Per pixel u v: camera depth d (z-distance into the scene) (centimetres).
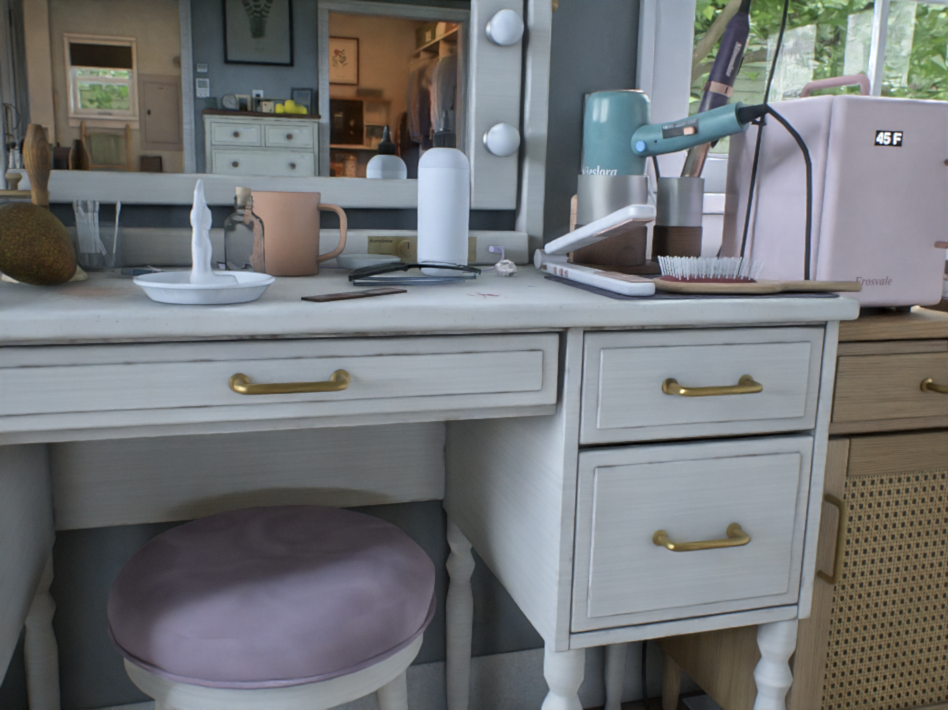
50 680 121.7
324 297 83.9
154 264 112.1
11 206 85.1
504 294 92.3
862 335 107.4
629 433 93.4
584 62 134.4
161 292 78.5
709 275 96.4
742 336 95.2
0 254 84.8
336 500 131.9
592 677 153.3
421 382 85.4
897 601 119.4
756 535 100.2
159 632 88.2
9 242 84.4
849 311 96.2
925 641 122.3
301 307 79.6
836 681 118.9
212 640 86.8
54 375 75.8
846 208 107.9
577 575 94.7
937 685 124.5
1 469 90.4
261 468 127.7
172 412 79.4
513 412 91.1
